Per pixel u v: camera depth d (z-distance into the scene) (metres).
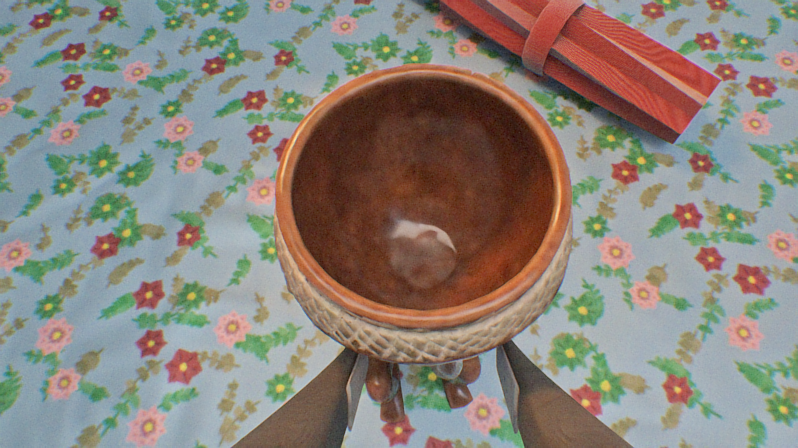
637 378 0.297
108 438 0.288
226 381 0.300
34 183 0.357
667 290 0.318
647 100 0.330
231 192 0.351
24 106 0.384
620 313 0.313
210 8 0.422
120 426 0.291
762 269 0.323
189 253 0.333
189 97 0.385
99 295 0.323
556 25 0.340
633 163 0.356
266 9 0.421
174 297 0.321
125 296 0.322
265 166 0.359
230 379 0.300
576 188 0.348
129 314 0.317
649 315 0.312
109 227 0.342
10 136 0.373
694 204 0.342
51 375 0.303
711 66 0.389
